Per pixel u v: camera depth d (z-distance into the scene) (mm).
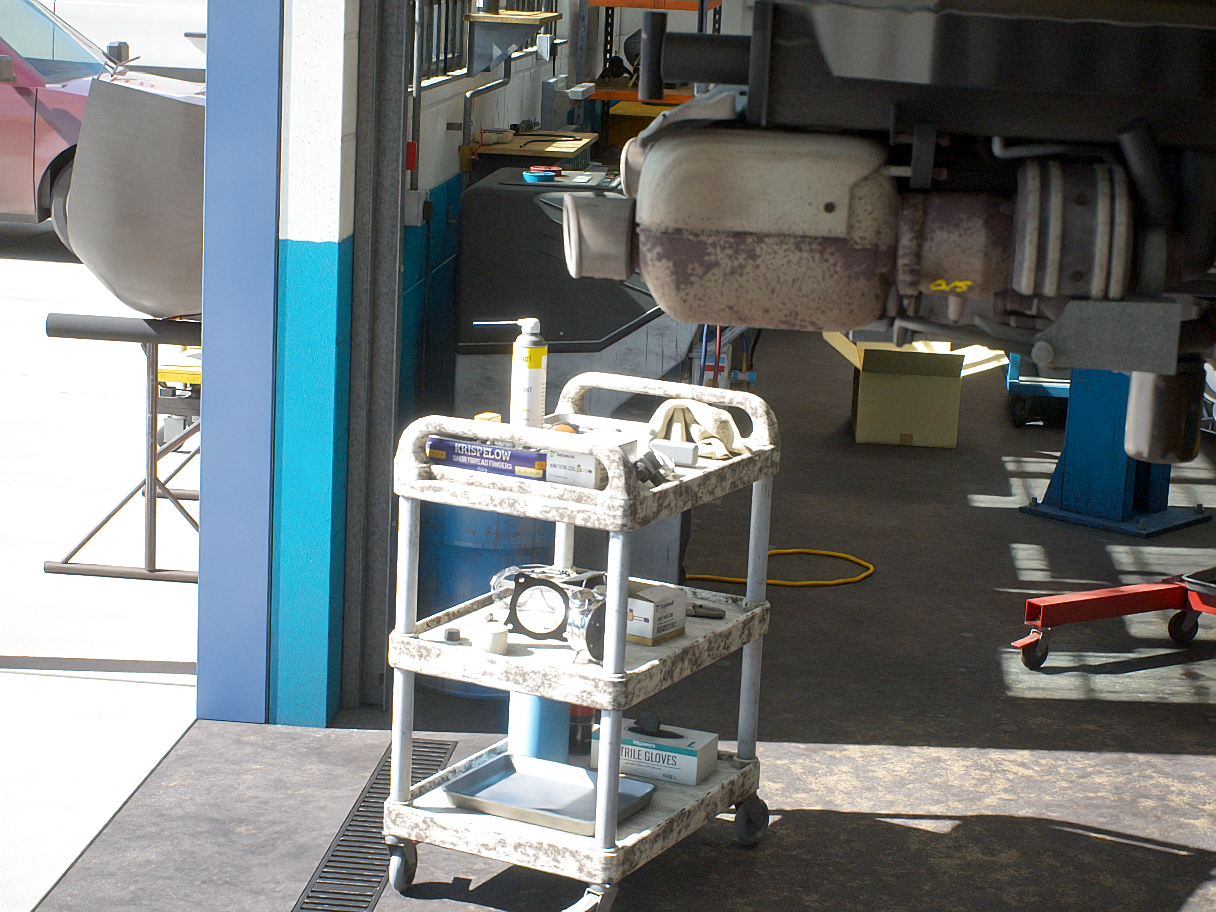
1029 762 5866
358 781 5515
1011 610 7214
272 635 5833
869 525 8186
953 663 6650
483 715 6019
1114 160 2795
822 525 8154
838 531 8082
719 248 2760
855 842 5288
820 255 2751
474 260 6607
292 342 5694
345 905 4826
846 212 2734
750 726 5155
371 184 5764
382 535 5980
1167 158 2950
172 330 6921
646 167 2769
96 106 6498
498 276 6609
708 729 5995
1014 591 7430
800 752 5858
